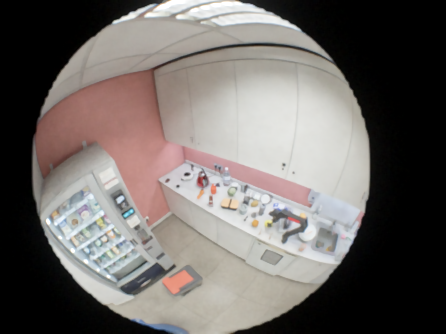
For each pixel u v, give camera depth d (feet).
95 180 2.403
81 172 2.374
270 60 2.347
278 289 3.837
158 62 4.012
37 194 1.495
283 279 4.253
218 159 6.680
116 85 4.263
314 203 4.060
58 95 1.819
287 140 3.128
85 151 3.552
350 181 2.014
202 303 4.016
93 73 2.314
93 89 3.584
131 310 2.998
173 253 6.562
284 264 3.773
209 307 3.780
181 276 4.164
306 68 1.839
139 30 1.118
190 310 3.653
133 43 1.594
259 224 4.516
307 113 2.434
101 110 4.210
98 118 4.229
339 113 1.754
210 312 3.500
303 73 1.979
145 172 6.711
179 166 8.324
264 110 3.191
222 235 5.749
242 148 4.226
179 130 5.853
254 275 4.963
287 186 4.775
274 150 3.519
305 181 3.181
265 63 2.479
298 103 2.483
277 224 4.346
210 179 7.024
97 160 2.764
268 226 3.975
